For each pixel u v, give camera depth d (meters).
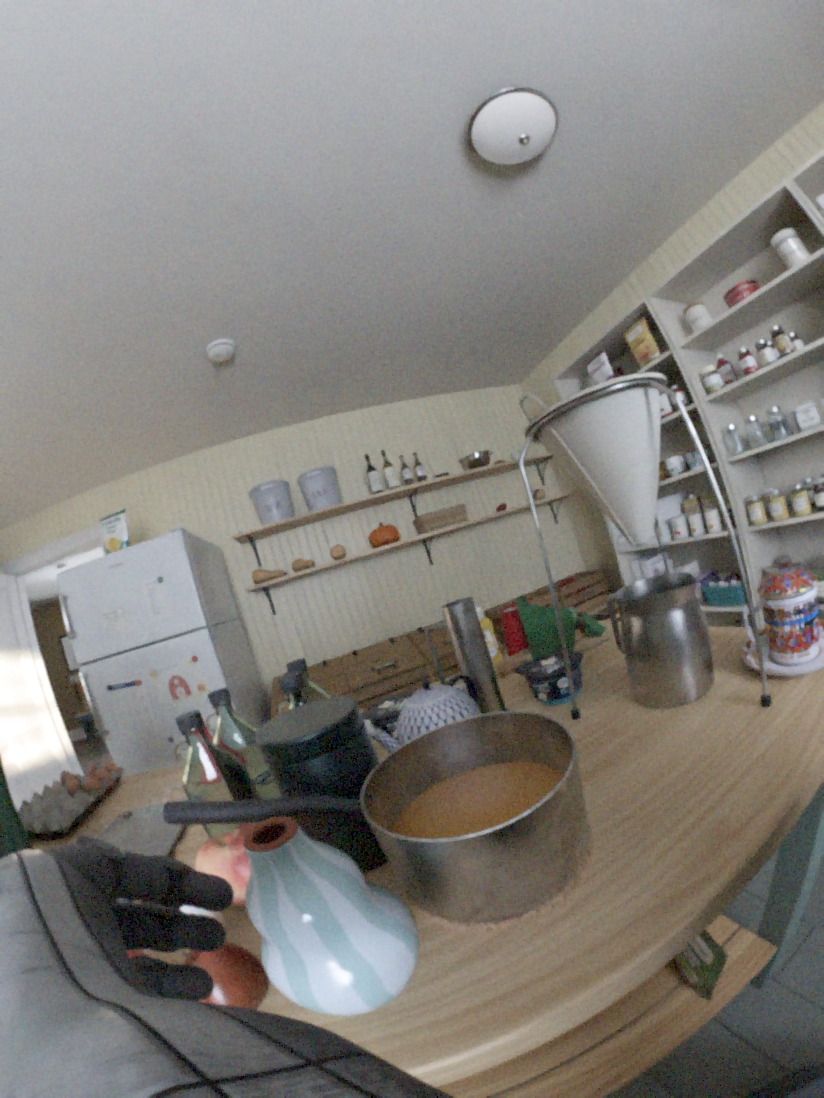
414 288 1.546
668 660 0.395
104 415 1.537
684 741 0.324
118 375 1.327
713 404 1.331
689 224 1.180
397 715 0.580
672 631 0.393
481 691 0.560
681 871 0.176
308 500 2.378
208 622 1.613
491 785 0.326
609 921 0.164
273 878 0.150
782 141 0.479
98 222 0.615
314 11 0.255
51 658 4.628
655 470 0.410
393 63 0.457
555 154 0.842
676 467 1.597
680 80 0.407
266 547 2.474
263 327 1.485
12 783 1.256
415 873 0.210
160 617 1.505
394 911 0.174
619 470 0.407
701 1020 0.204
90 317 0.942
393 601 2.644
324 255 1.182
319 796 0.268
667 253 1.392
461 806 0.307
